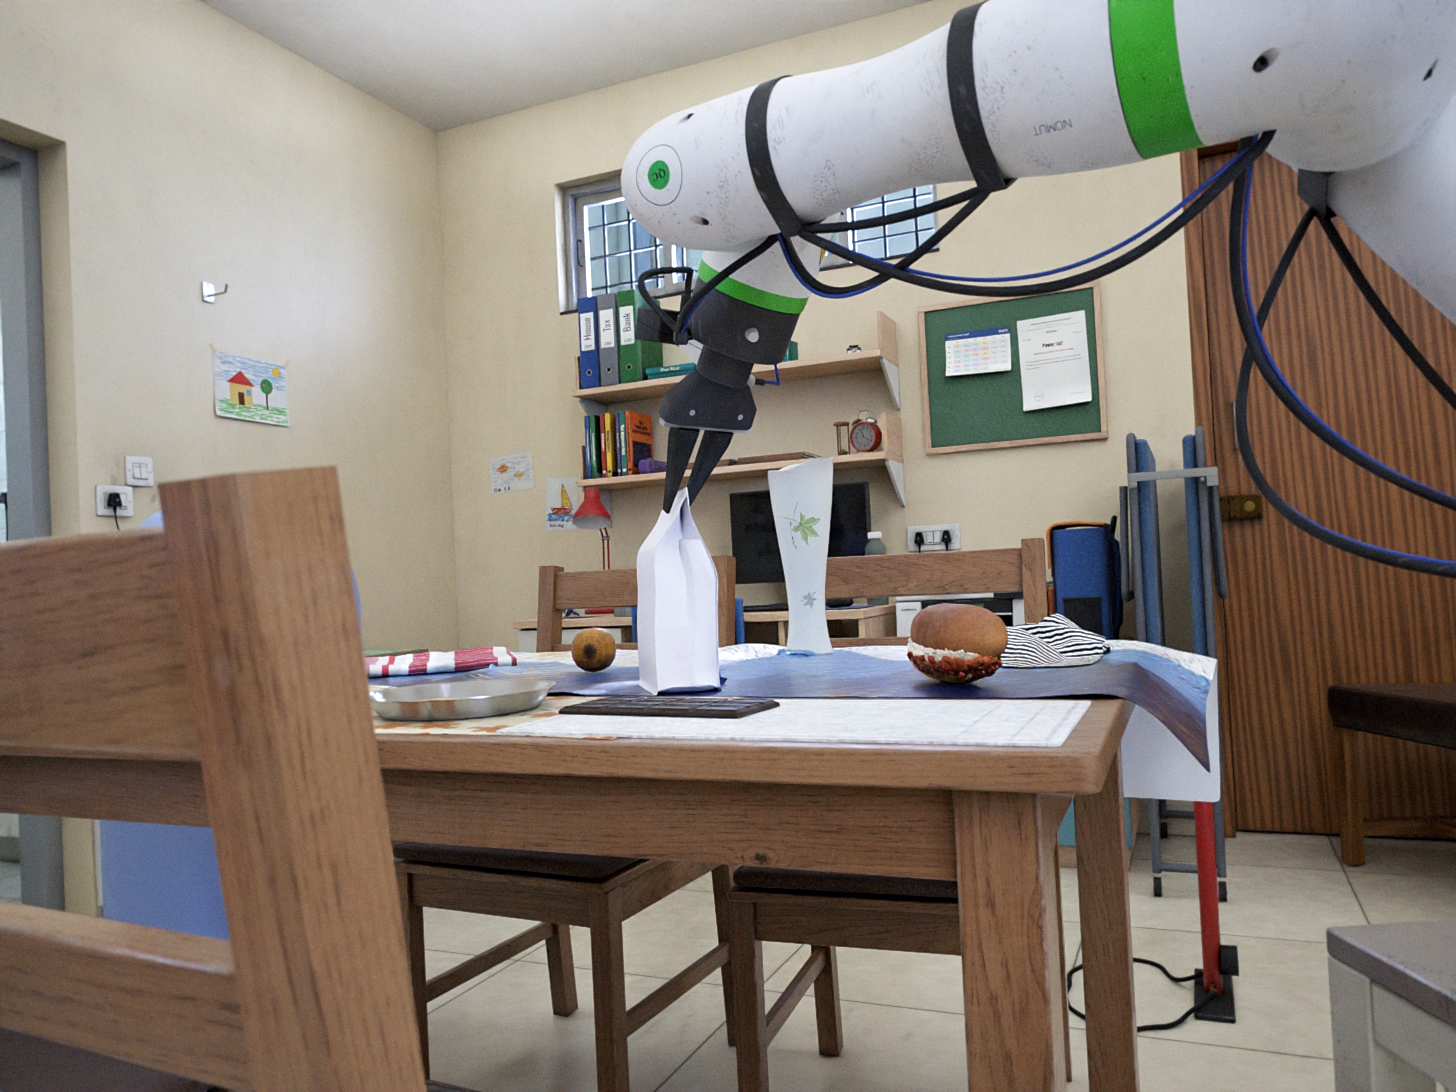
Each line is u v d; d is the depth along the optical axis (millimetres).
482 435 4314
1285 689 3214
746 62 3842
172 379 3197
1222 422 3282
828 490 1426
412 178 4252
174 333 3212
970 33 645
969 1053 681
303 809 313
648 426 3930
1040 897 663
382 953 337
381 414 4018
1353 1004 606
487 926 2708
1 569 375
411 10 3473
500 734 803
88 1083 927
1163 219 636
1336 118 594
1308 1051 1821
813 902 1452
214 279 3355
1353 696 2788
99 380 2982
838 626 3609
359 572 3869
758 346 947
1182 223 627
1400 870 2807
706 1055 1916
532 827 828
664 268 1035
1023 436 3437
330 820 322
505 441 4269
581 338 3850
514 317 4250
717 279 864
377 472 3982
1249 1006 2012
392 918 342
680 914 2730
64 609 361
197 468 3261
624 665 1401
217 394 3340
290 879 313
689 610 1015
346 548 333
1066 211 3395
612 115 4067
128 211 3092
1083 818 1286
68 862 2931
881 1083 1780
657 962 2395
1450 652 3044
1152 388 3293
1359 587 3135
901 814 709
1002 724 722
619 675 1255
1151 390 3294
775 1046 1939
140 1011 373
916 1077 1795
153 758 927
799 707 867
